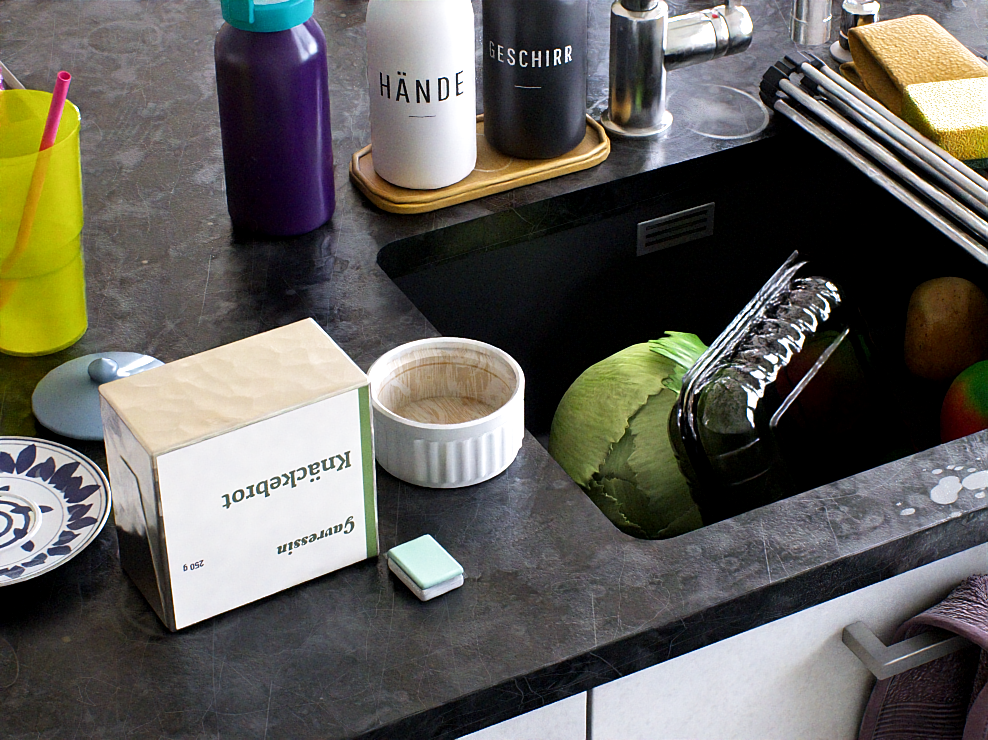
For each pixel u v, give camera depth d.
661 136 1.682
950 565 1.357
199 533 1.207
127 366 1.415
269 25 1.481
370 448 1.241
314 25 1.513
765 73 1.691
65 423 1.376
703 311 1.738
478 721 1.209
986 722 1.345
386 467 1.346
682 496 1.523
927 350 1.743
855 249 1.782
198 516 1.201
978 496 1.326
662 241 1.682
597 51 1.795
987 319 1.754
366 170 1.629
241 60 1.492
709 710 1.319
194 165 1.653
